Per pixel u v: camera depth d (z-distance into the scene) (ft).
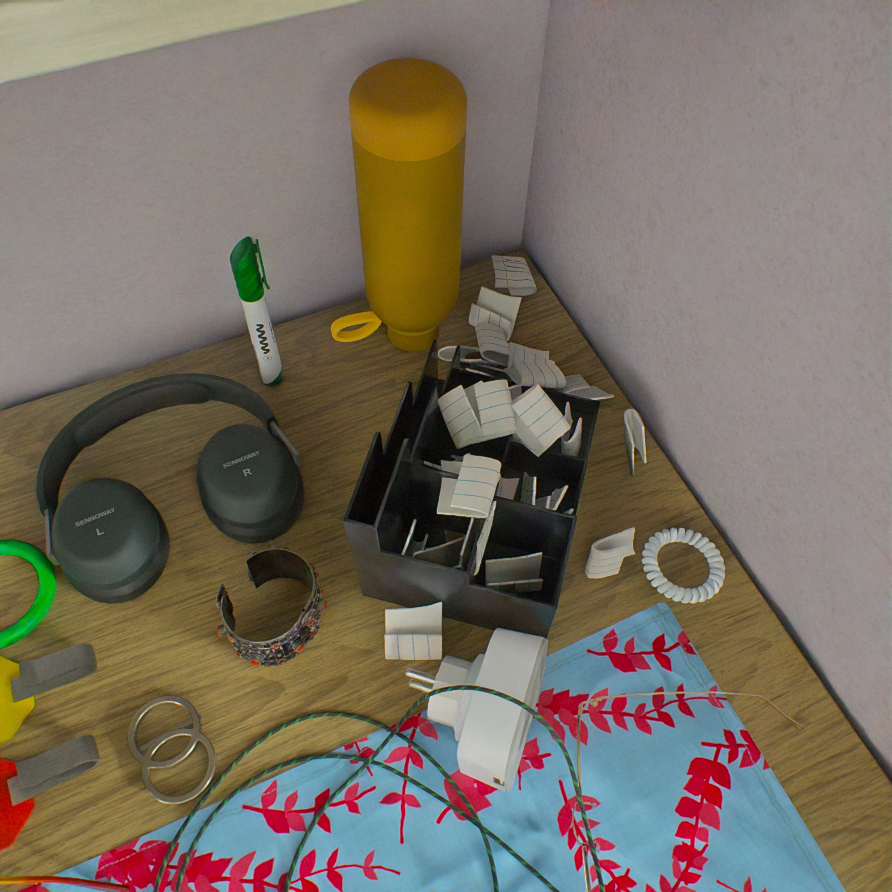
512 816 1.581
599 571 1.818
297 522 1.912
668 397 1.972
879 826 1.583
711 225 1.601
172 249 1.969
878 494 1.427
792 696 1.713
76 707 1.682
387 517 1.547
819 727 1.681
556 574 1.830
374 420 2.067
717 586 1.810
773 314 1.521
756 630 1.788
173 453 2.007
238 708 1.685
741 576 1.855
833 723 1.685
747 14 1.333
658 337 1.922
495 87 1.987
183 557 1.862
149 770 1.603
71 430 1.911
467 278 2.328
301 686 1.711
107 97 1.626
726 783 1.617
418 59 1.665
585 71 1.828
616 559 1.790
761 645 1.771
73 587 1.820
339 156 1.958
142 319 2.098
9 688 1.689
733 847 1.556
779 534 1.740
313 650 1.752
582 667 1.737
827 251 1.346
